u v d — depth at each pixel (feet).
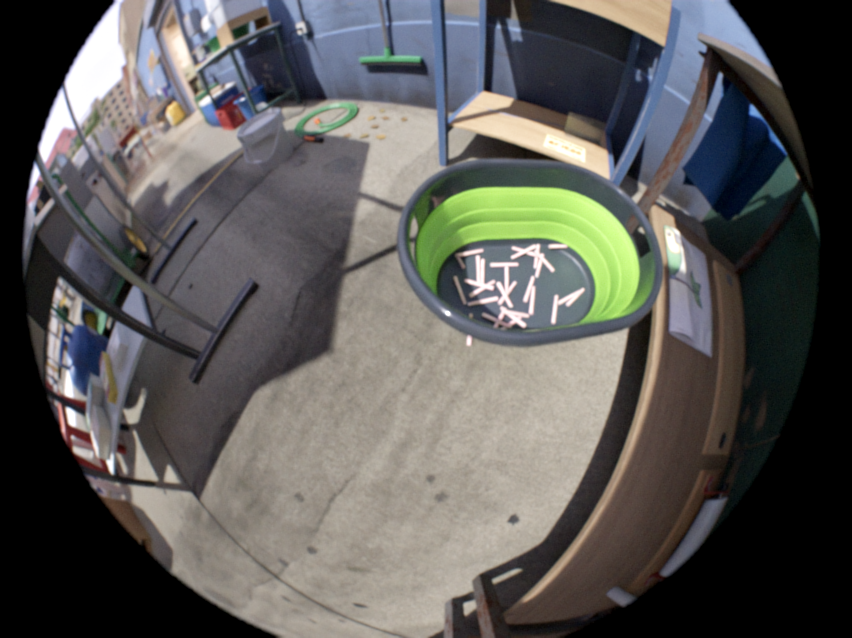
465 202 1.964
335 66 3.997
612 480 0.744
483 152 3.222
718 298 1.110
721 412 0.576
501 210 2.053
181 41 7.367
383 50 3.344
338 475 1.399
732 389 0.615
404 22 2.765
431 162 3.158
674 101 1.556
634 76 1.752
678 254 1.365
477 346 1.915
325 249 2.539
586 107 2.570
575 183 1.795
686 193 2.283
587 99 2.467
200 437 1.425
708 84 0.532
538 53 2.338
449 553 0.965
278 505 1.172
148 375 1.709
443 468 1.421
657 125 2.003
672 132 1.887
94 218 1.578
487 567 0.824
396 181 3.003
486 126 2.549
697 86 0.660
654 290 1.103
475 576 0.771
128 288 2.550
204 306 2.262
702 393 0.794
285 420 1.638
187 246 2.852
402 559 0.940
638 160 2.599
